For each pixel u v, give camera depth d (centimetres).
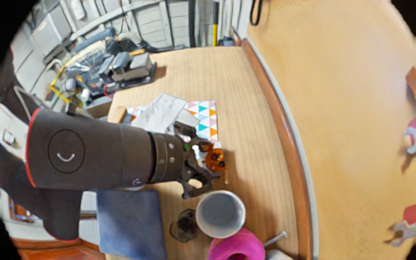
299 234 23.8
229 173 31.2
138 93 40.3
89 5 47.0
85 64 77.0
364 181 10.1
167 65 45.6
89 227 89.8
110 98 117.8
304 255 19.8
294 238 24.6
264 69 38.1
